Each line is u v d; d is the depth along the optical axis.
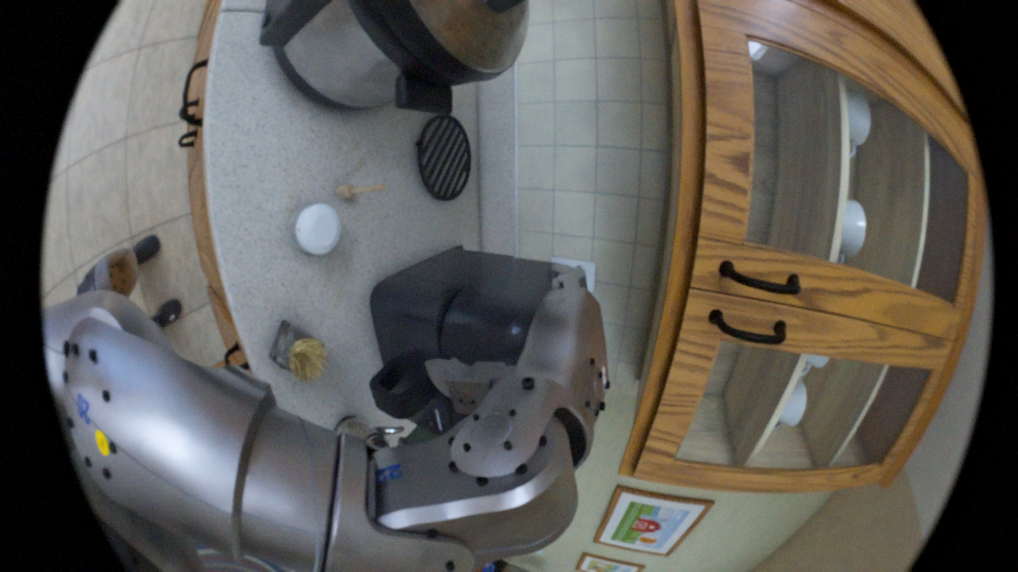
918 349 0.128
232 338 0.429
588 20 0.502
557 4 0.512
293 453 0.063
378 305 0.432
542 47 0.568
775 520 0.638
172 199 0.486
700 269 0.310
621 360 0.738
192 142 0.305
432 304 0.395
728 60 0.216
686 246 0.328
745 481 0.351
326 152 0.346
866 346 0.204
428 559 0.068
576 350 0.149
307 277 0.354
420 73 0.246
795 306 0.264
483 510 0.080
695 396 0.357
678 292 0.349
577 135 0.612
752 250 0.273
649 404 0.416
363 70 0.236
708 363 0.336
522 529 0.084
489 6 0.219
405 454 0.102
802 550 0.474
